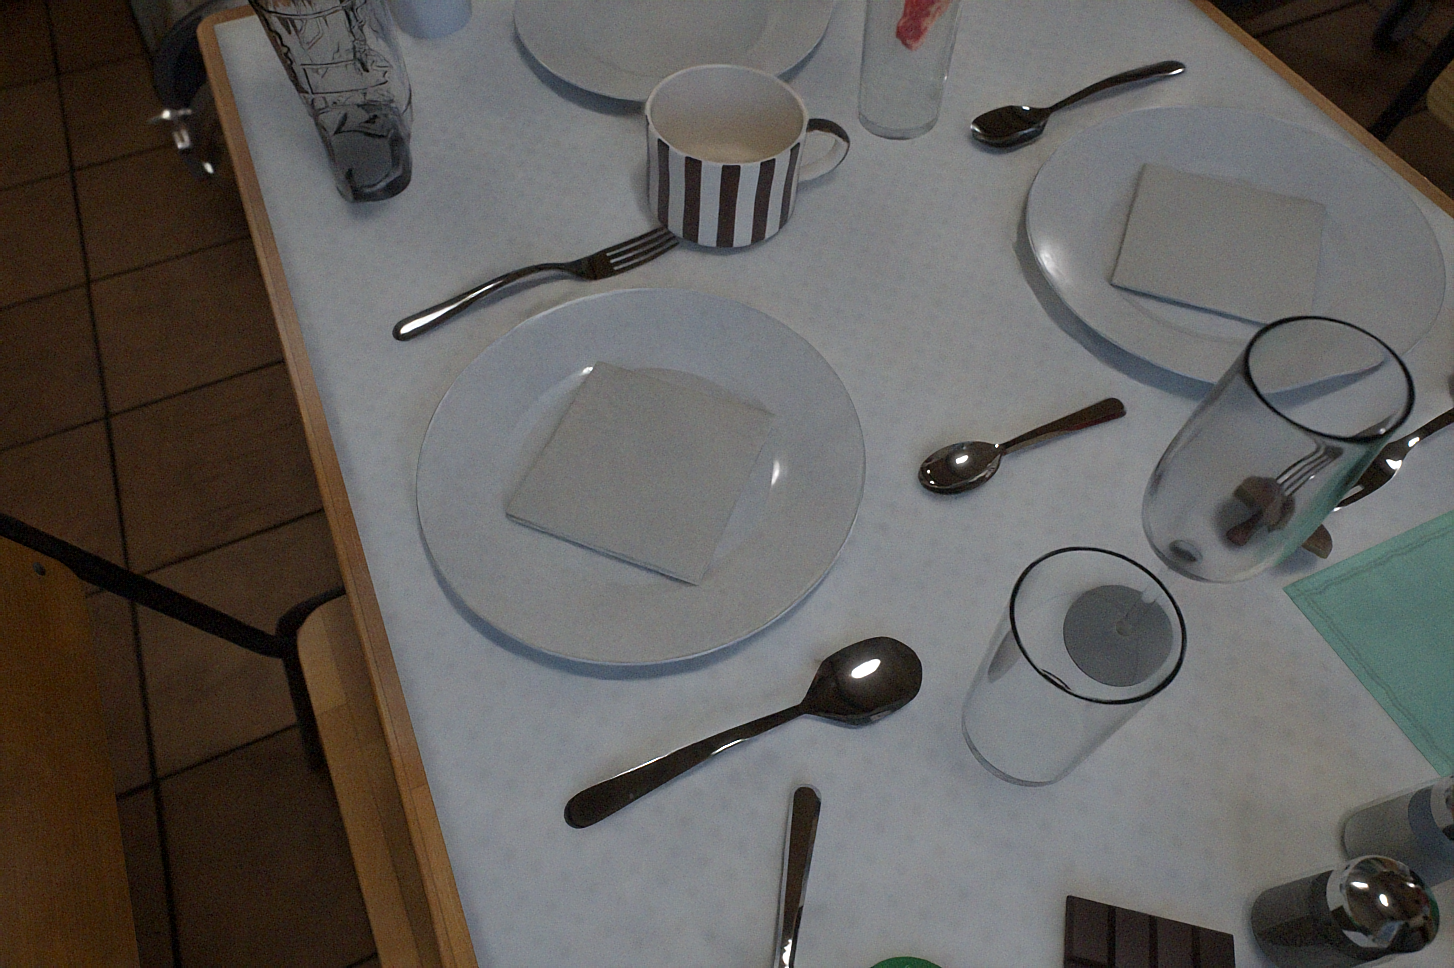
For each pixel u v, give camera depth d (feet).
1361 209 2.123
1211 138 2.252
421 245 2.202
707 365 1.966
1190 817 1.514
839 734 1.594
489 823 1.534
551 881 1.486
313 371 2.018
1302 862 1.477
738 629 1.623
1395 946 1.177
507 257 2.176
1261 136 2.239
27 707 1.785
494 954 1.436
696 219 2.078
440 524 1.747
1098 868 1.478
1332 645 1.652
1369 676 1.623
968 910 1.452
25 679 1.816
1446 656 1.638
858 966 1.416
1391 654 1.642
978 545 1.770
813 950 1.428
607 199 2.266
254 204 2.284
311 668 2.676
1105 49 2.508
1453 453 1.848
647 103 2.043
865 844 1.503
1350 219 2.120
